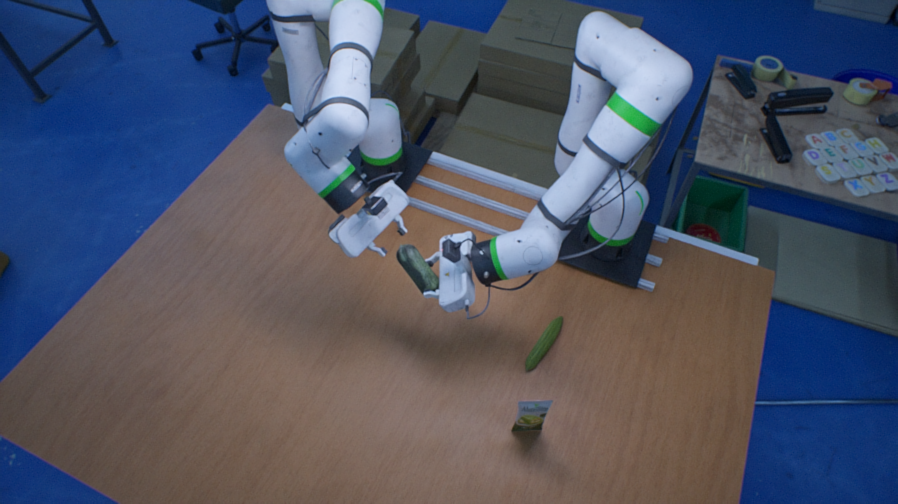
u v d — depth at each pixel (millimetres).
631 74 1225
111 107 3475
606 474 1371
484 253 1288
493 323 1605
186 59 3746
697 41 3874
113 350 1554
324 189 1281
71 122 3398
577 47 1344
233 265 1715
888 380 2478
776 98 2267
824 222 2979
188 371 1519
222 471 1373
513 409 1462
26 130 3358
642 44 1221
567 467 1380
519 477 1367
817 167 2145
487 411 1459
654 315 1621
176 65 3710
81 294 2715
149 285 1673
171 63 3722
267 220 1814
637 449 1405
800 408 2405
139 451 1399
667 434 1427
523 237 1273
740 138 2261
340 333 1585
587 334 1586
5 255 2798
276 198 1867
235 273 1698
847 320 2628
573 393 1487
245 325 1599
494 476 1368
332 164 1267
